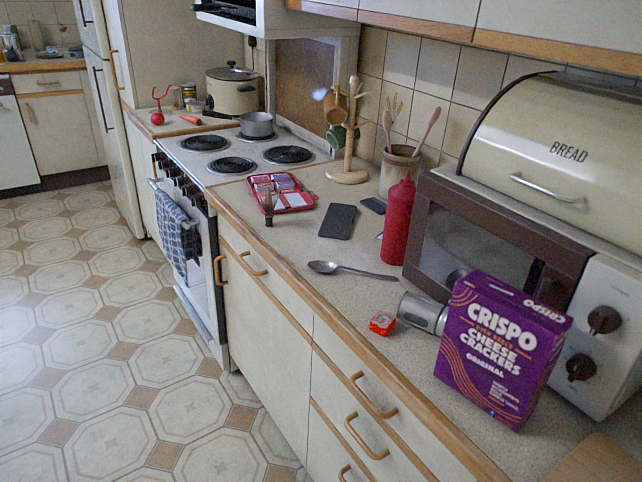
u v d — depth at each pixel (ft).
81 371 6.317
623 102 2.465
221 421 5.740
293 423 4.677
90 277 8.149
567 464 2.159
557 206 2.469
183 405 5.918
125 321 7.217
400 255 3.574
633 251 2.212
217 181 4.970
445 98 4.303
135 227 8.919
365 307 3.175
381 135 5.203
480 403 2.445
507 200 2.683
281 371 4.573
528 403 2.222
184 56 7.012
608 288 2.149
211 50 7.201
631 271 2.101
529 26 2.437
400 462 3.089
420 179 3.003
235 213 4.258
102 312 7.372
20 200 10.508
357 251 3.794
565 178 2.424
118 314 7.349
